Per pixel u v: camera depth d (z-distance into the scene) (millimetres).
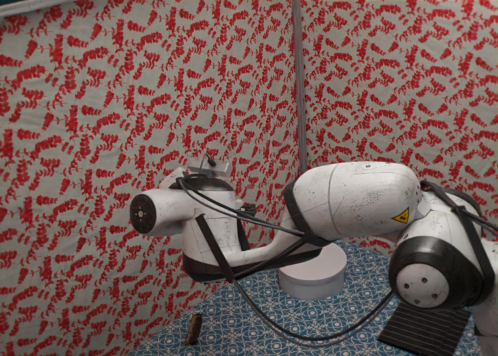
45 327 1145
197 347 1383
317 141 1701
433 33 1278
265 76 1515
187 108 1314
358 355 1305
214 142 1424
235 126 1472
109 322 1296
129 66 1145
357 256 1703
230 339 1402
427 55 1316
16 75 947
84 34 1036
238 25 1373
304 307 1498
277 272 1663
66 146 1076
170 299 1452
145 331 1407
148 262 1350
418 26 1299
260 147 1585
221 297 1571
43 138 1029
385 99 1461
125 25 1106
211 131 1403
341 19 1449
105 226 1211
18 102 965
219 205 779
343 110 1579
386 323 1402
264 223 739
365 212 666
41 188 1054
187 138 1342
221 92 1393
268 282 1620
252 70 1464
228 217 860
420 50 1324
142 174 1258
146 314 1393
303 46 1581
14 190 1007
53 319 1158
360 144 1588
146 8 1135
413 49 1337
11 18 906
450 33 1246
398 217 654
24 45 942
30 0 906
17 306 1075
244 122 1497
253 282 1626
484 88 1244
